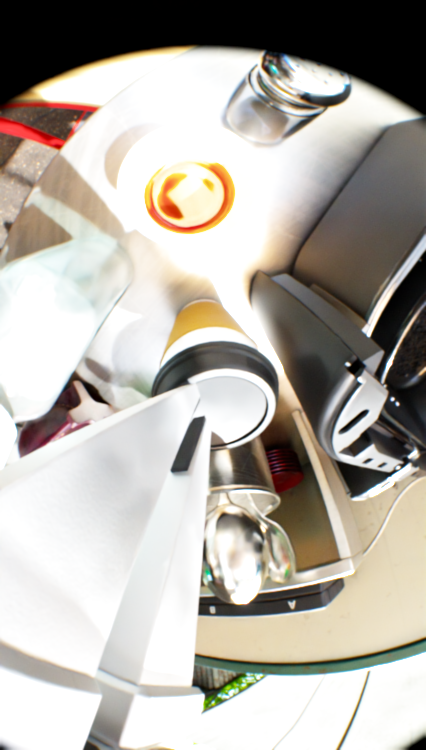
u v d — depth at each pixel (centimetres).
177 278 14.3
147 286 14.5
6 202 35.9
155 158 5.4
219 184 7.9
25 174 29.7
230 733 55.4
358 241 7.1
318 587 17.3
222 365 8.5
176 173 7.2
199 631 37.2
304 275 11.9
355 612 21.8
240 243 12.4
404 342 17.2
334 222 8.7
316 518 34.8
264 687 126.5
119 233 11.0
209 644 33.9
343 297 8.6
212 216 9.5
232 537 10.8
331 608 24.8
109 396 22.8
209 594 22.7
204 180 7.7
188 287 14.9
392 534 24.3
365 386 6.1
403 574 19.9
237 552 10.1
